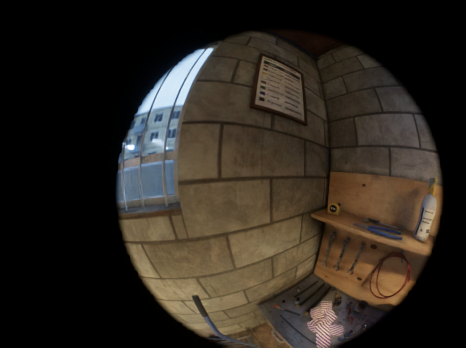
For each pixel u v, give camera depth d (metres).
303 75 0.442
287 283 0.640
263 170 0.412
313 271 0.843
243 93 0.299
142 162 0.162
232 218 0.366
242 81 0.278
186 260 0.263
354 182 0.522
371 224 0.392
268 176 0.433
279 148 0.438
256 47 0.222
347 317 0.285
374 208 0.428
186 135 0.229
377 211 0.413
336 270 0.570
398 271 0.233
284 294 0.597
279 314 0.417
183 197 0.257
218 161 0.315
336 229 0.636
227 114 0.292
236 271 0.394
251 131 0.357
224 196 0.340
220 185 0.327
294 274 0.662
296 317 0.386
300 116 0.466
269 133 0.400
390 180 0.344
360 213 0.499
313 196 0.615
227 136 0.312
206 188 0.301
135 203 0.167
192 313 0.219
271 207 0.463
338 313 0.347
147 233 0.164
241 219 0.387
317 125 0.560
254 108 0.337
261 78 0.308
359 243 0.493
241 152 0.352
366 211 0.468
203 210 0.302
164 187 0.237
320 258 0.746
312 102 0.516
